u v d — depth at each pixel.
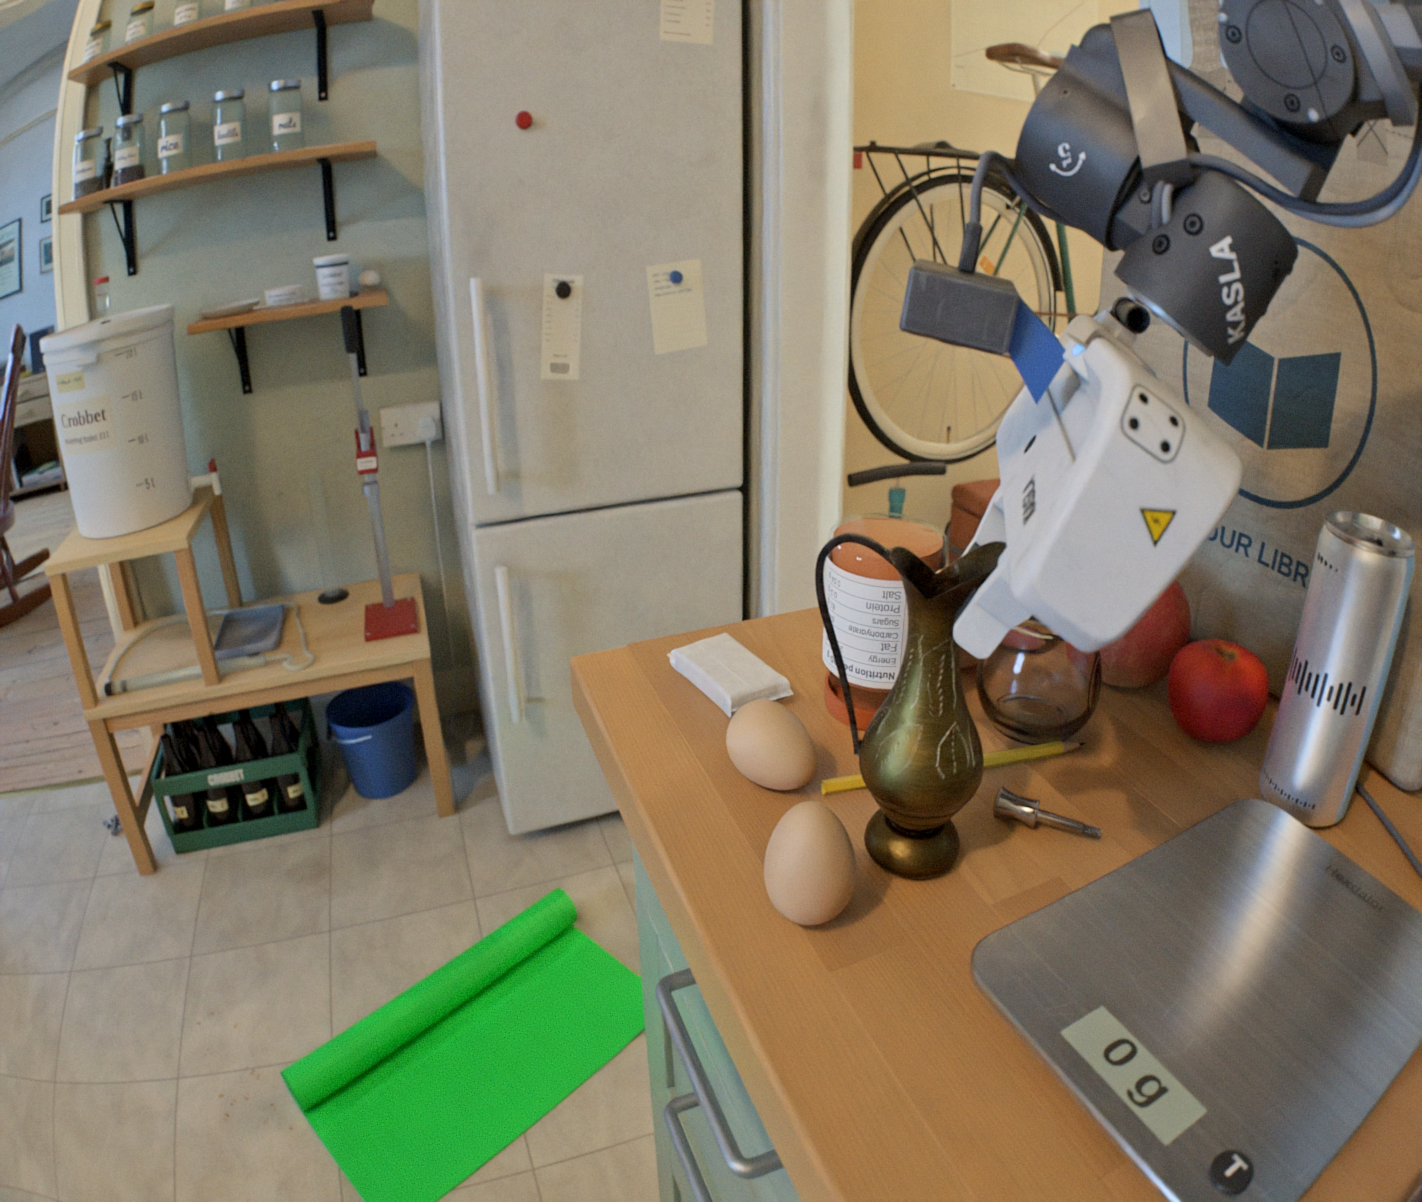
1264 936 0.326
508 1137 1.211
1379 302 0.399
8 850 1.680
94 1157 1.019
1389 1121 0.236
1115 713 0.526
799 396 1.661
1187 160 0.256
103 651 2.641
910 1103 0.294
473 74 1.269
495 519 1.553
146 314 1.428
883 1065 0.310
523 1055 1.352
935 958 0.358
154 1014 1.346
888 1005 0.336
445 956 1.548
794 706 0.544
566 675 1.715
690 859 0.419
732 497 1.717
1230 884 0.357
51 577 1.412
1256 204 0.250
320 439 1.950
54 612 2.935
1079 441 0.281
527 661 1.673
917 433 2.571
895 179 2.257
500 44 1.266
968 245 0.311
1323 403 0.459
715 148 1.459
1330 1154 0.221
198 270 1.707
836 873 0.357
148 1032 1.306
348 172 1.764
